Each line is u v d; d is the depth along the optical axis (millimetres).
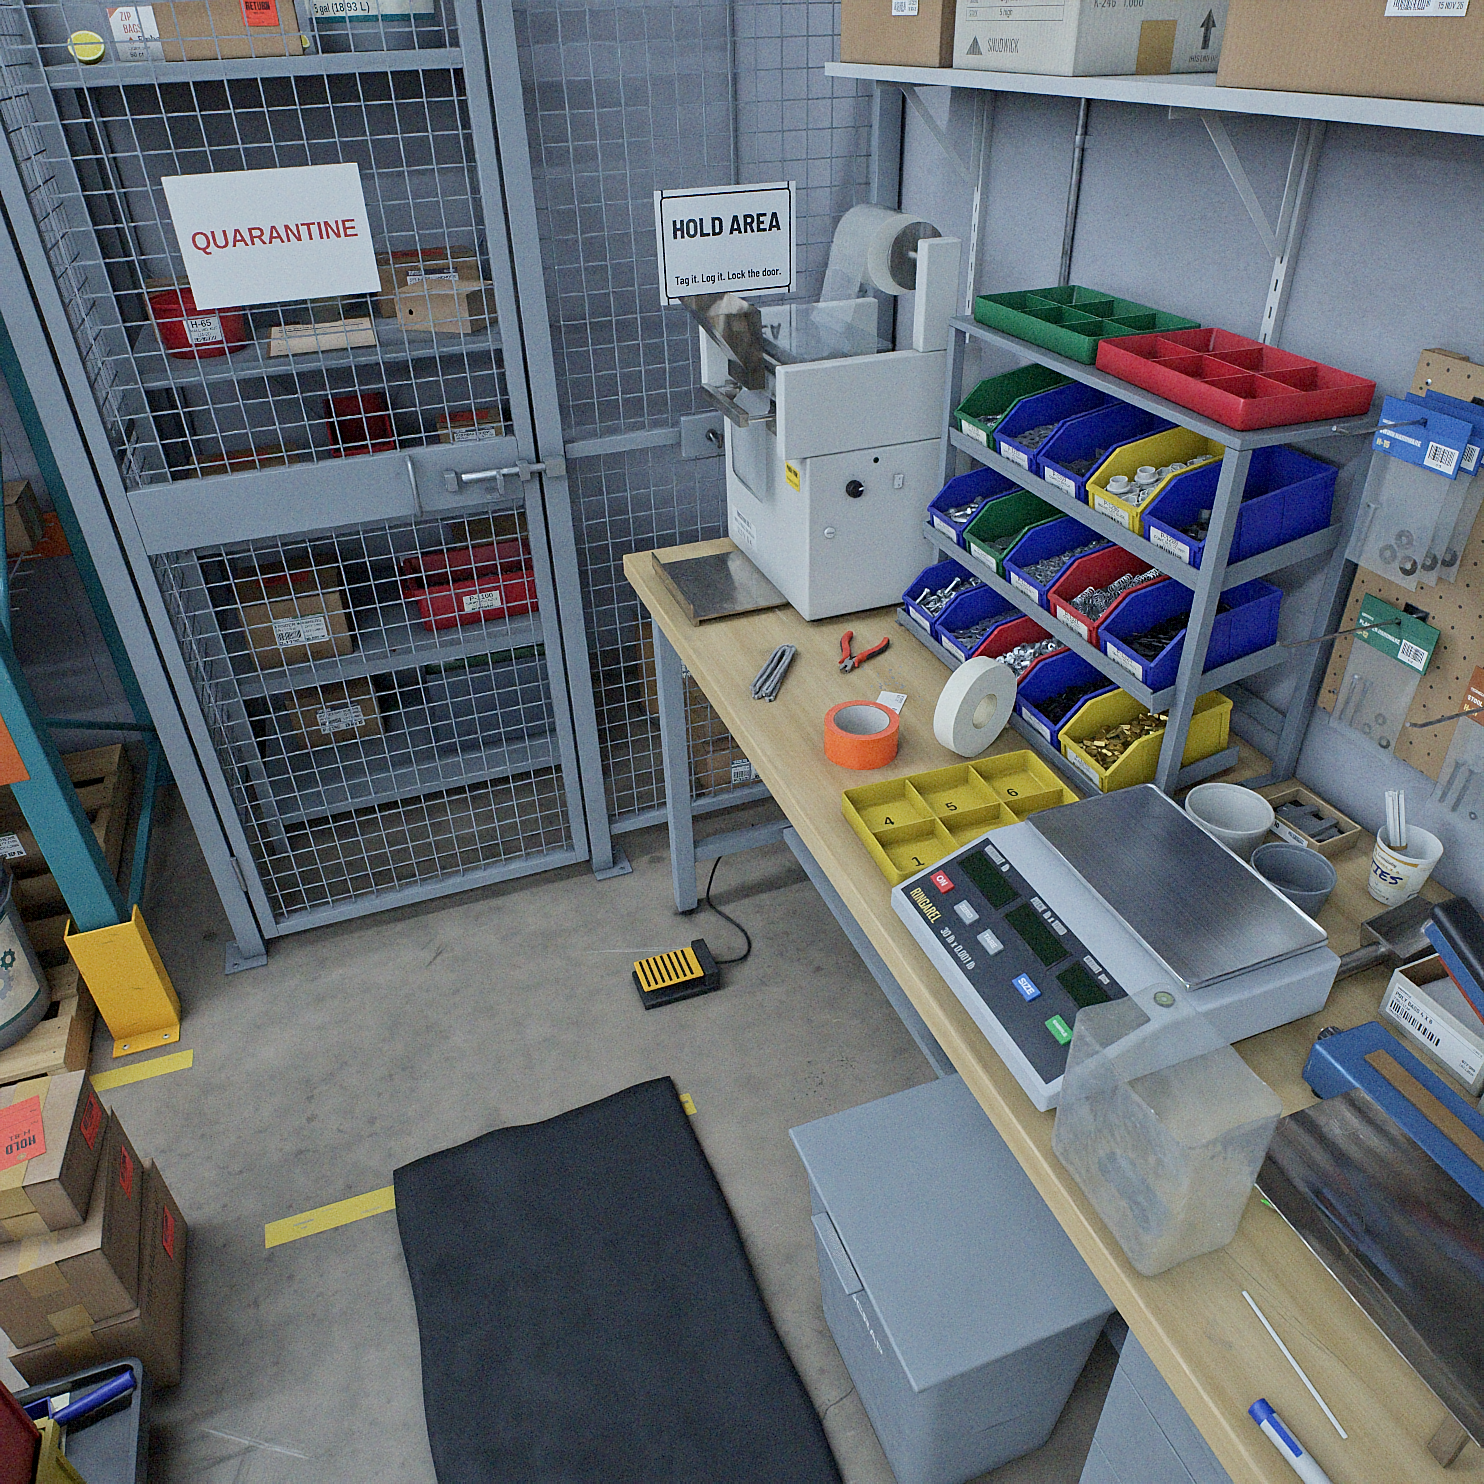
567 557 2298
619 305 2997
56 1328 1591
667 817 2760
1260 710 1521
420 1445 1654
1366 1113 975
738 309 1810
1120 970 1092
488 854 2833
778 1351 1748
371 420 2888
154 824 2972
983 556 1657
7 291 1726
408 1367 1752
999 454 1616
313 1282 1875
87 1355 1628
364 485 2078
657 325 3061
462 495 2154
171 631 2089
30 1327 1571
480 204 2737
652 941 2554
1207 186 1429
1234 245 1409
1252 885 1164
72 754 3048
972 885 1233
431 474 2112
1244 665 1370
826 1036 2306
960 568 1859
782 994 2407
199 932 2612
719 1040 2304
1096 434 1535
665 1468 1610
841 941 2540
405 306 2406
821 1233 1467
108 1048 2318
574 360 3030
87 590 2797
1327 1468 791
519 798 3033
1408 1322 818
